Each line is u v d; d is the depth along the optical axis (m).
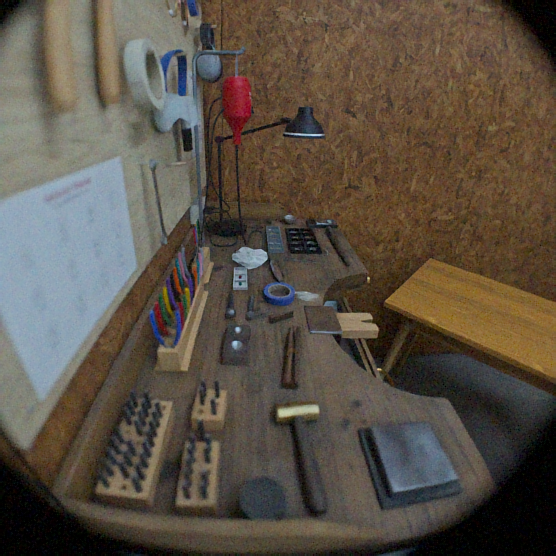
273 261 0.950
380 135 1.286
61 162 0.313
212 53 0.784
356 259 1.027
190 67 0.898
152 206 0.618
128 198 0.498
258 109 1.239
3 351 0.230
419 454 0.391
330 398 0.518
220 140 1.113
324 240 1.171
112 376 0.453
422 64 1.164
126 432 0.417
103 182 0.407
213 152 1.309
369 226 1.463
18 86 0.235
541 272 1.598
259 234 1.208
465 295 1.115
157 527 0.268
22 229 0.255
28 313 0.262
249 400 0.511
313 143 1.299
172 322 0.602
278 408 0.463
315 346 0.638
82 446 0.343
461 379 1.641
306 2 1.072
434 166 1.343
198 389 0.491
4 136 0.227
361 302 1.650
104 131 0.405
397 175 1.360
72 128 0.328
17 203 0.247
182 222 0.946
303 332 0.678
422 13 1.080
